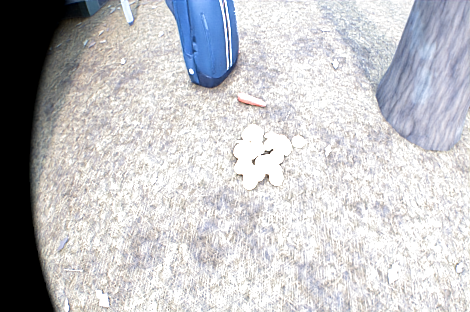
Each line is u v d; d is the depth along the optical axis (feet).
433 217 3.001
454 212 3.051
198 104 3.916
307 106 4.012
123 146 3.381
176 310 2.304
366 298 2.460
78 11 5.746
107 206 2.853
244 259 2.625
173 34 5.128
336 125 3.804
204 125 3.668
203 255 2.622
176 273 2.499
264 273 2.556
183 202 2.955
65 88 4.101
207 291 2.426
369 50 5.103
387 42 5.368
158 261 2.550
